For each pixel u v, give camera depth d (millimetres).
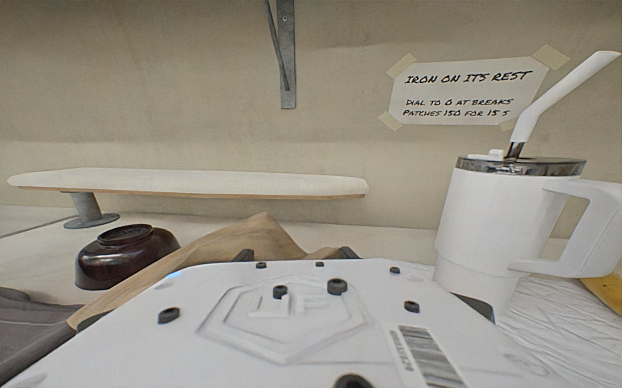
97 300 176
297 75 405
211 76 428
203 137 477
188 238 416
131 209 583
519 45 348
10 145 558
